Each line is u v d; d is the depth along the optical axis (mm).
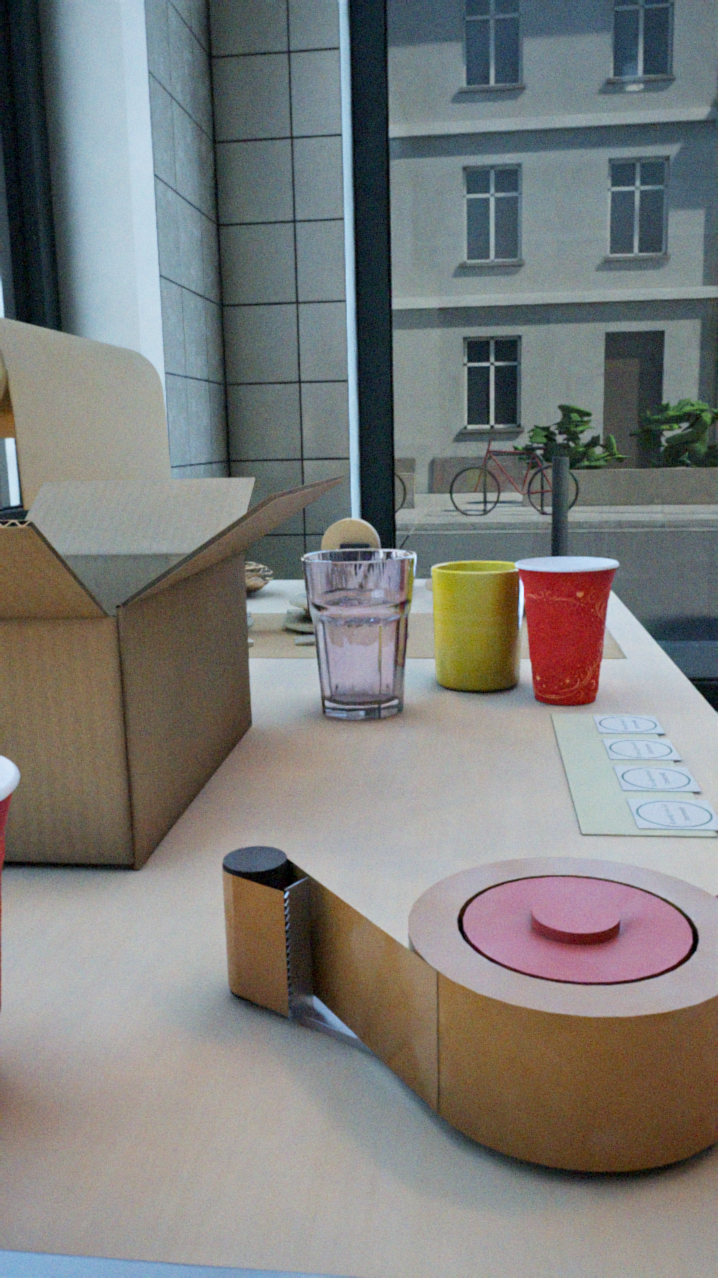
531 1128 287
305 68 1920
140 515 778
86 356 995
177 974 408
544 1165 296
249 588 1372
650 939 317
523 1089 286
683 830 540
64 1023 375
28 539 407
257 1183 292
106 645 483
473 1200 283
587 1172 293
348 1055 352
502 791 610
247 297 2015
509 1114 289
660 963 302
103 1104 328
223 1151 305
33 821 505
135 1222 278
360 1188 289
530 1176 292
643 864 502
